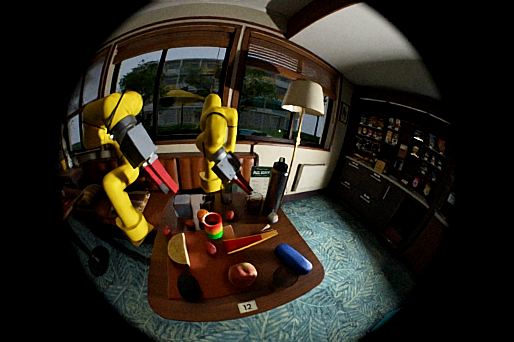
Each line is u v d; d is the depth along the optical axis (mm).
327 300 474
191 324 234
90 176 464
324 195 2148
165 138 1005
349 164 1693
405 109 617
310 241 1159
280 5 375
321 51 821
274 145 1332
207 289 208
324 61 1002
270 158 1426
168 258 259
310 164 1647
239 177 484
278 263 330
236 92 966
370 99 1091
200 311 135
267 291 231
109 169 623
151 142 193
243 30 634
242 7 422
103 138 165
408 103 484
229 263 312
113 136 122
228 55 826
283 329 289
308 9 306
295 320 356
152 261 220
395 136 893
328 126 1636
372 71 671
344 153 1753
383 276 439
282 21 620
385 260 625
